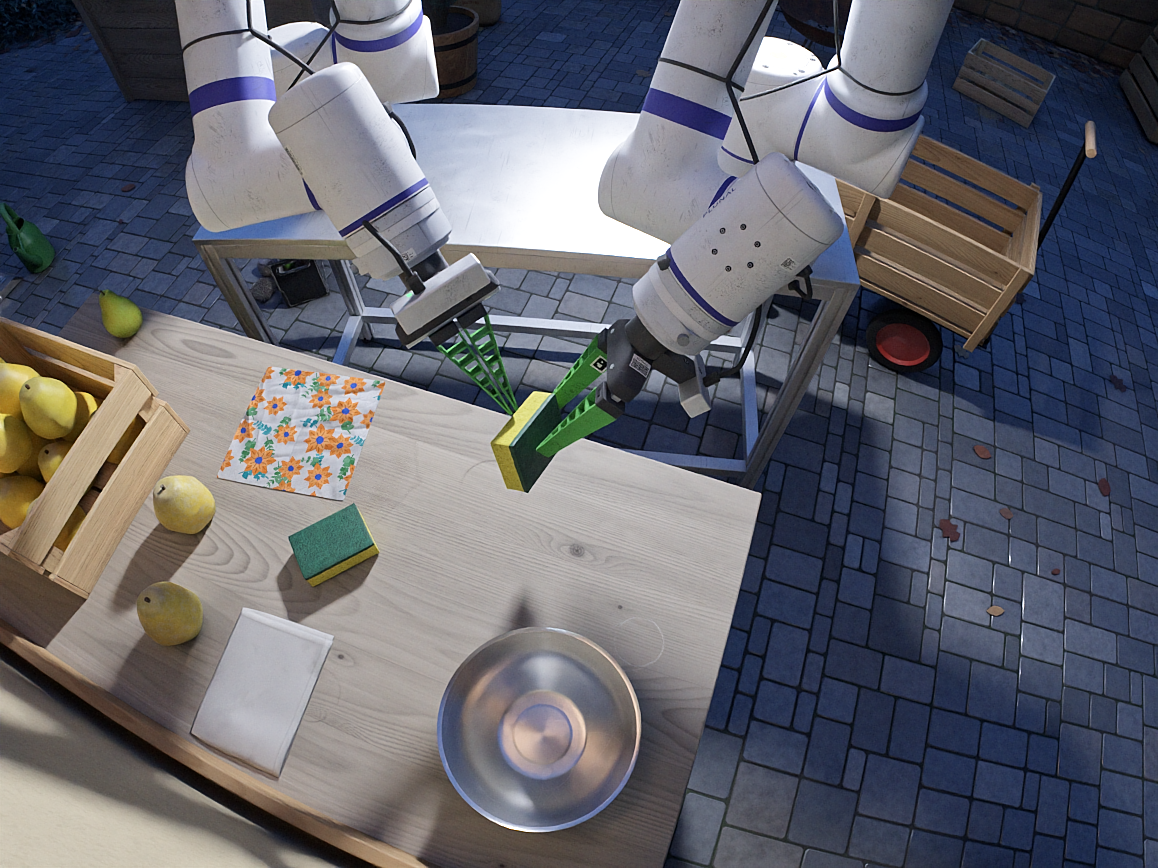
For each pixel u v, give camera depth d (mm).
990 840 1339
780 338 2096
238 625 762
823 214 501
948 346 2118
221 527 831
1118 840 1318
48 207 2451
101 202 2446
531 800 660
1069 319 2241
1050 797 1384
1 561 783
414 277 541
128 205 2426
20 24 3348
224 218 625
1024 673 1553
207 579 794
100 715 713
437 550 829
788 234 514
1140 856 1297
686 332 582
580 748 713
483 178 1168
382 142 527
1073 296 2309
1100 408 2021
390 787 682
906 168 1873
